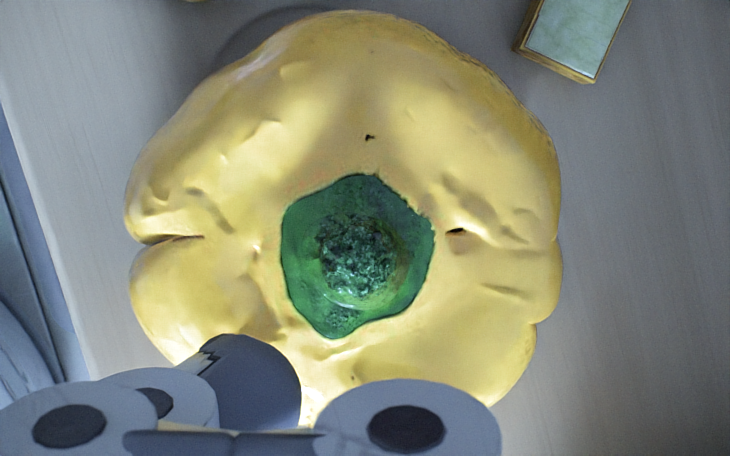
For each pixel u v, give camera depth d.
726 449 0.346
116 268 0.311
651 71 0.327
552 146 0.273
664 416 0.341
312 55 0.251
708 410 0.343
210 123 0.248
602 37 0.310
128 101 0.306
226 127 0.248
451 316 0.264
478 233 0.263
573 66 0.310
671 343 0.338
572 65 0.310
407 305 0.260
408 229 0.257
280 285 0.256
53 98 0.303
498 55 0.319
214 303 0.255
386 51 0.254
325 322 0.258
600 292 0.333
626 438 0.340
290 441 0.126
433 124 0.256
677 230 0.334
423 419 0.129
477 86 0.260
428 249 0.260
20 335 1.041
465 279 0.263
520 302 0.264
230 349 0.199
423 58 0.256
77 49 0.302
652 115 0.328
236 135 0.248
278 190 0.254
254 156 0.251
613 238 0.331
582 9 0.308
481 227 0.261
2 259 1.143
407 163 0.258
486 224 0.261
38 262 0.401
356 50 0.252
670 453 0.343
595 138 0.327
